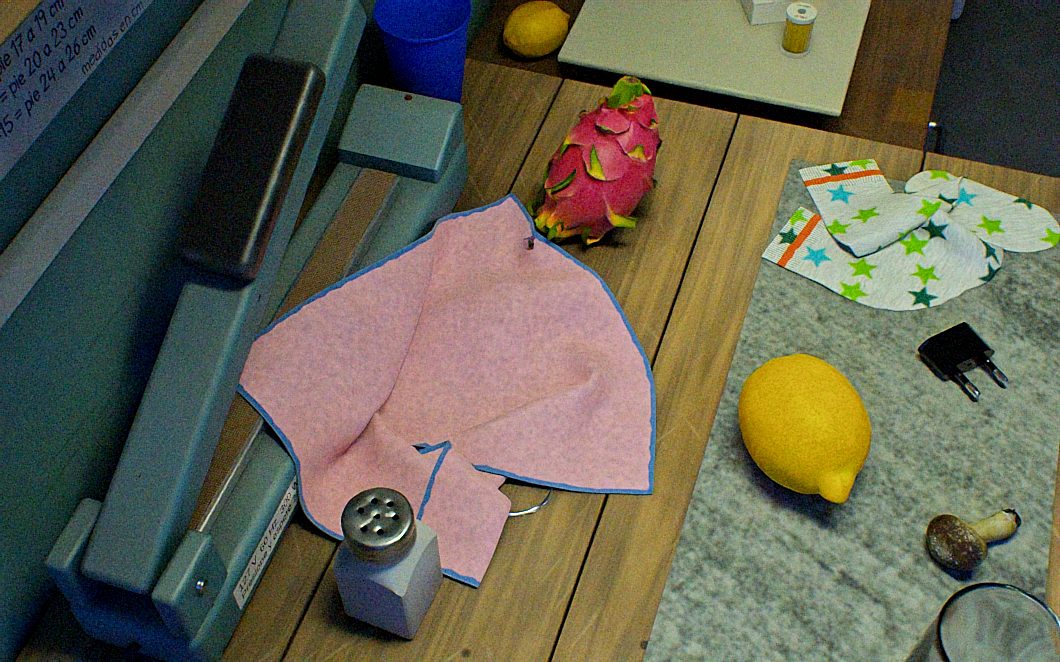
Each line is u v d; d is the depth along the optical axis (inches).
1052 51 95.45
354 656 28.78
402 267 33.57
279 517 29.52
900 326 34.47
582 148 34.87
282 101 27.26
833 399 29.56
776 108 47.21
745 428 30.63
